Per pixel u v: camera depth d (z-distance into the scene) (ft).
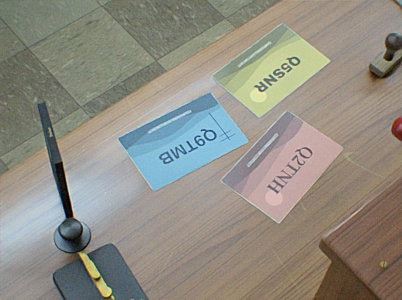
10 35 6.656
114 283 2.941
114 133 3.331
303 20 3.706
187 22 6.830
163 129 3.349
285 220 3.165
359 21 3.722
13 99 6.327
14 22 6.730
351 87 3.521
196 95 3.453
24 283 2.970
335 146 3.351
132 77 6.500
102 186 3.199
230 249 3.087
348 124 3.418
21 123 6.215
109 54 6.609
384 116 3.450
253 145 3.333
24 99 6.333
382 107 3.474
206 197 3.199
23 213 3.118
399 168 3.318
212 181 3.238
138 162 3.260
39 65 6.512
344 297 2.213
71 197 3.166
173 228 3.120
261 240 3.114
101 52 6.615
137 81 6.482
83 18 6.792
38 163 3.237
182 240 3.096
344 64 3.585
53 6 6.843
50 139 2.790
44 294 2.952
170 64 6.589
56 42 6.644
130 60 6.588
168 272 3.024
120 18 6.814
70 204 3.029
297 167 3.289
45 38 6.659
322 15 3.728
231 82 3.493
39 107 2.857
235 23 6.854
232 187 3.224
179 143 3.317
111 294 2.839
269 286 3.017
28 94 6.359
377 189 3.261
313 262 3.078
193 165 3.267
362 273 1.982
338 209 3.203
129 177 3.227
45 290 2.960
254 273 3.041
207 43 6.724
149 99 3.429
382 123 3.431
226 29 6.814
